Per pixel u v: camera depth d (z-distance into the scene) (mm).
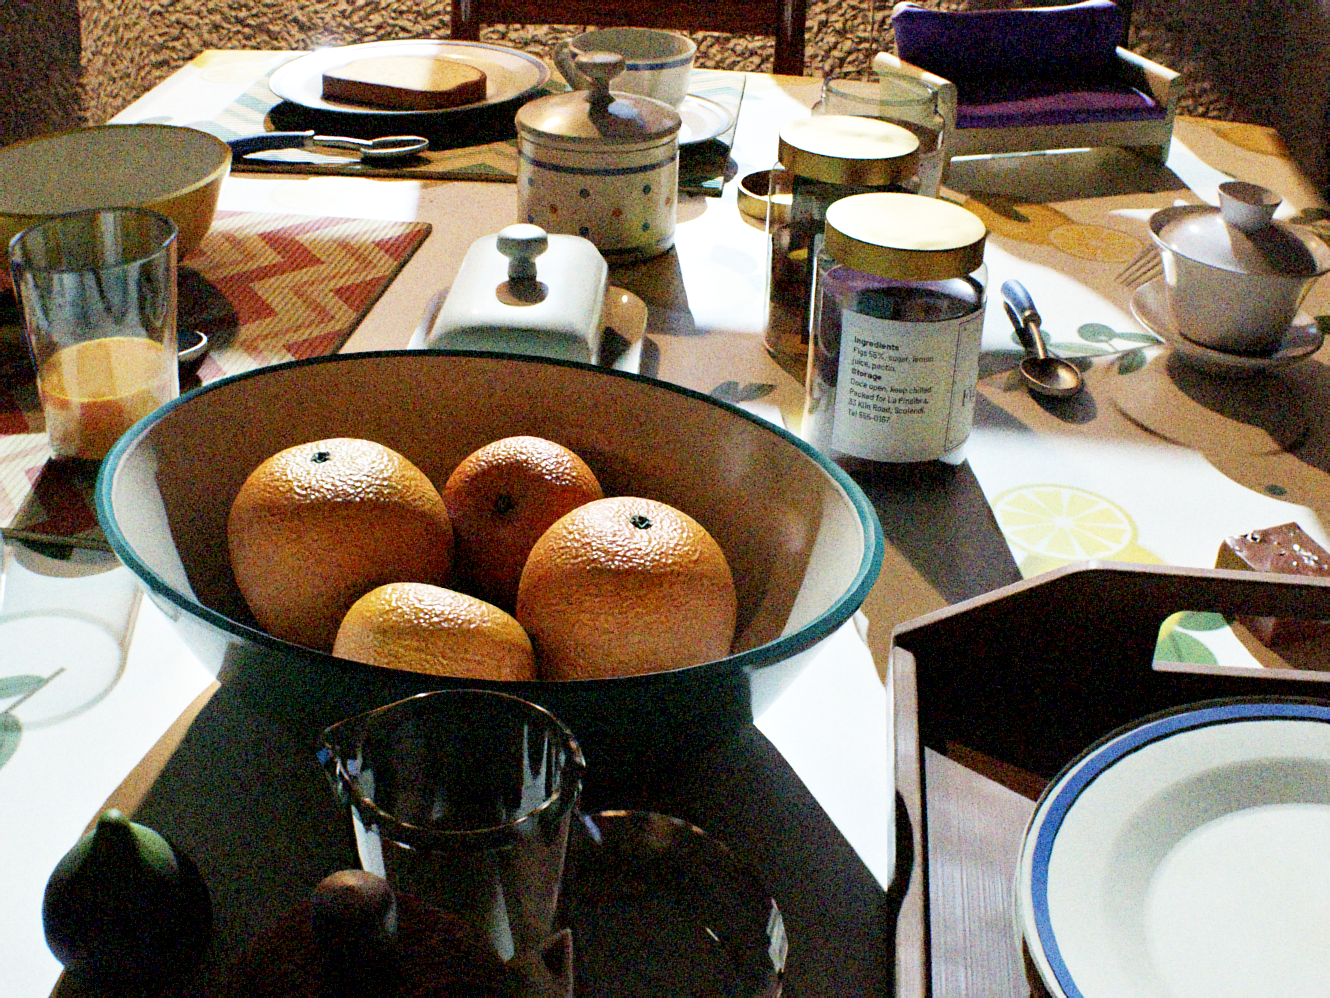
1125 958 422
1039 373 799
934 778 522
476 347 698
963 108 1037
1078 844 456
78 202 888
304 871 484
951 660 559
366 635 490
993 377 798
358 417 615
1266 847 469
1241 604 536
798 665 479
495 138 1082
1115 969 415
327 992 253
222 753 530
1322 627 609
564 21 1667
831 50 2103
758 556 569
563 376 613
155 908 420
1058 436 747
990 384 791
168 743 533
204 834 495
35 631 584
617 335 803
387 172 1022
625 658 502
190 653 578
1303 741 499
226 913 466
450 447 621
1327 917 442
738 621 566
